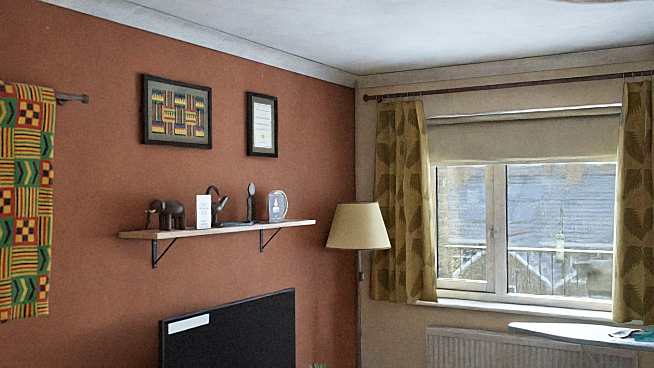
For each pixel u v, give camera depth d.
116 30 2.703
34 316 2.259
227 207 3.309
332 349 4.215
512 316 3.978
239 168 3.398
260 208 3.553
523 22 3.057
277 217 3.375
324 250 4.141
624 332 3.324
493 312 4.036
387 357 4.393
